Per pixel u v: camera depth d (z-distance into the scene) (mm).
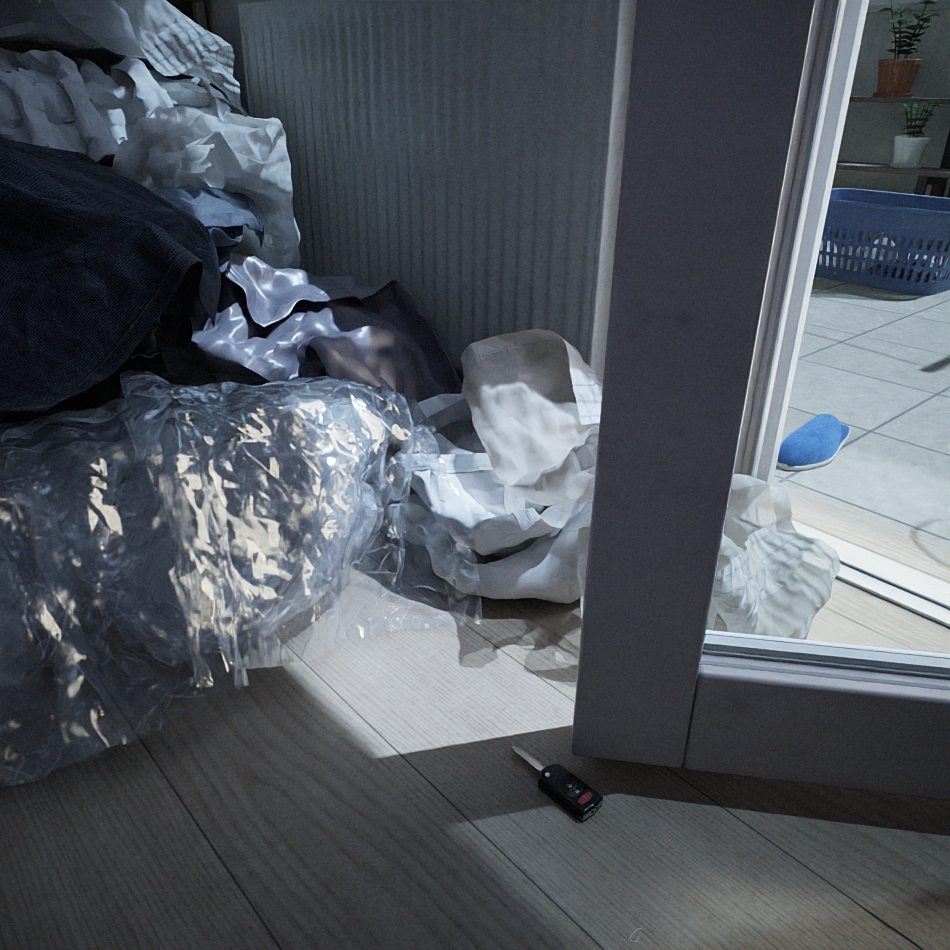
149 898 654
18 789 753
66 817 725
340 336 1176
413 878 673
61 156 1120
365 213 1492
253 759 790
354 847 700
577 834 715
